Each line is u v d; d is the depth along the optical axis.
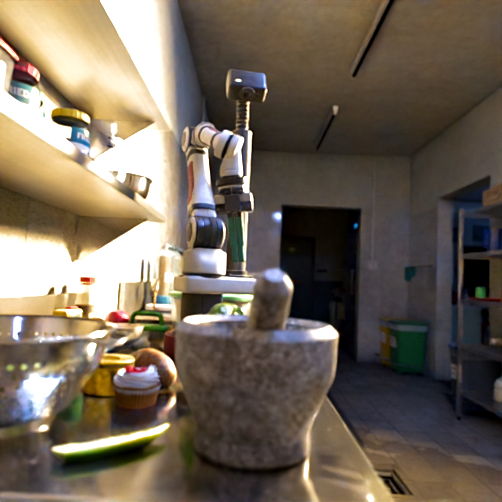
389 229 5.887
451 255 4.974
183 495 0.359
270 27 3.069
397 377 4.907
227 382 0.396
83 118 0.888
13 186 0.939
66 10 0.823
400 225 5.889
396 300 5.820
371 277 5.846
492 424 3.332
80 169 0.757
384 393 4.149
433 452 2.709
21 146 0.633
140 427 0.515
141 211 1.220
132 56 0.990
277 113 4.632
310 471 0.416
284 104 4.389
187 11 2.928
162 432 0.473
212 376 0.402
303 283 9.500
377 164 5.952
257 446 0.413
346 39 3.176
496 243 3.776
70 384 0.484
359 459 0.450
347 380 4.643
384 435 2.976
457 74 3.618
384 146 5.562
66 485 0.367
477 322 5.114
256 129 5.150
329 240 9.443
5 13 0.842
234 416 0.405
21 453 0.427
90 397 0.630
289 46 3.305
